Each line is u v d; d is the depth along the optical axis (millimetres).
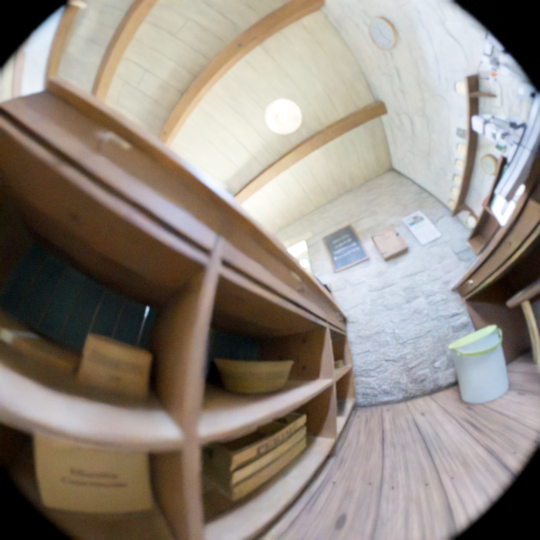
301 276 611
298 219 2450
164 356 245
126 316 418
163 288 345
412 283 881
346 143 1304
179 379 162
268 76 727
